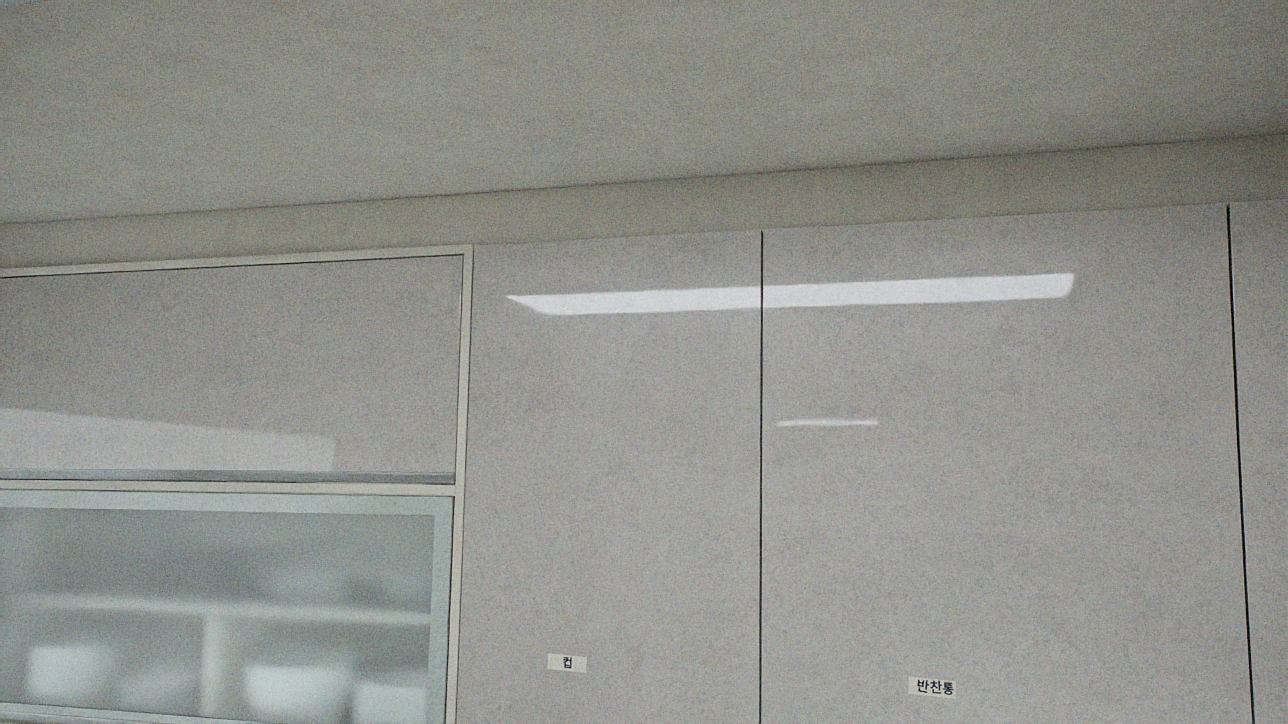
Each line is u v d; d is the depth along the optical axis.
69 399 1.924
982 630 1.445
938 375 1.498
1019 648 1.429
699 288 1.613
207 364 1.850
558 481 1.642
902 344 1.517
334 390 1.773
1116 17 1.098
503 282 1.707
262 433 1.803
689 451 1.588
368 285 1.777
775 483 1.546
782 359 1.564
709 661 1.545
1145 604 1.392
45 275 1.979
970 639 1.448
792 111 1.373
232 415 1.824
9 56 1.250
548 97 1.339
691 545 1.571
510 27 1.140
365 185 1.740
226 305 1.852
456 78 1.283
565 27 1.138
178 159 1.623
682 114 1.390
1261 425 1.378
